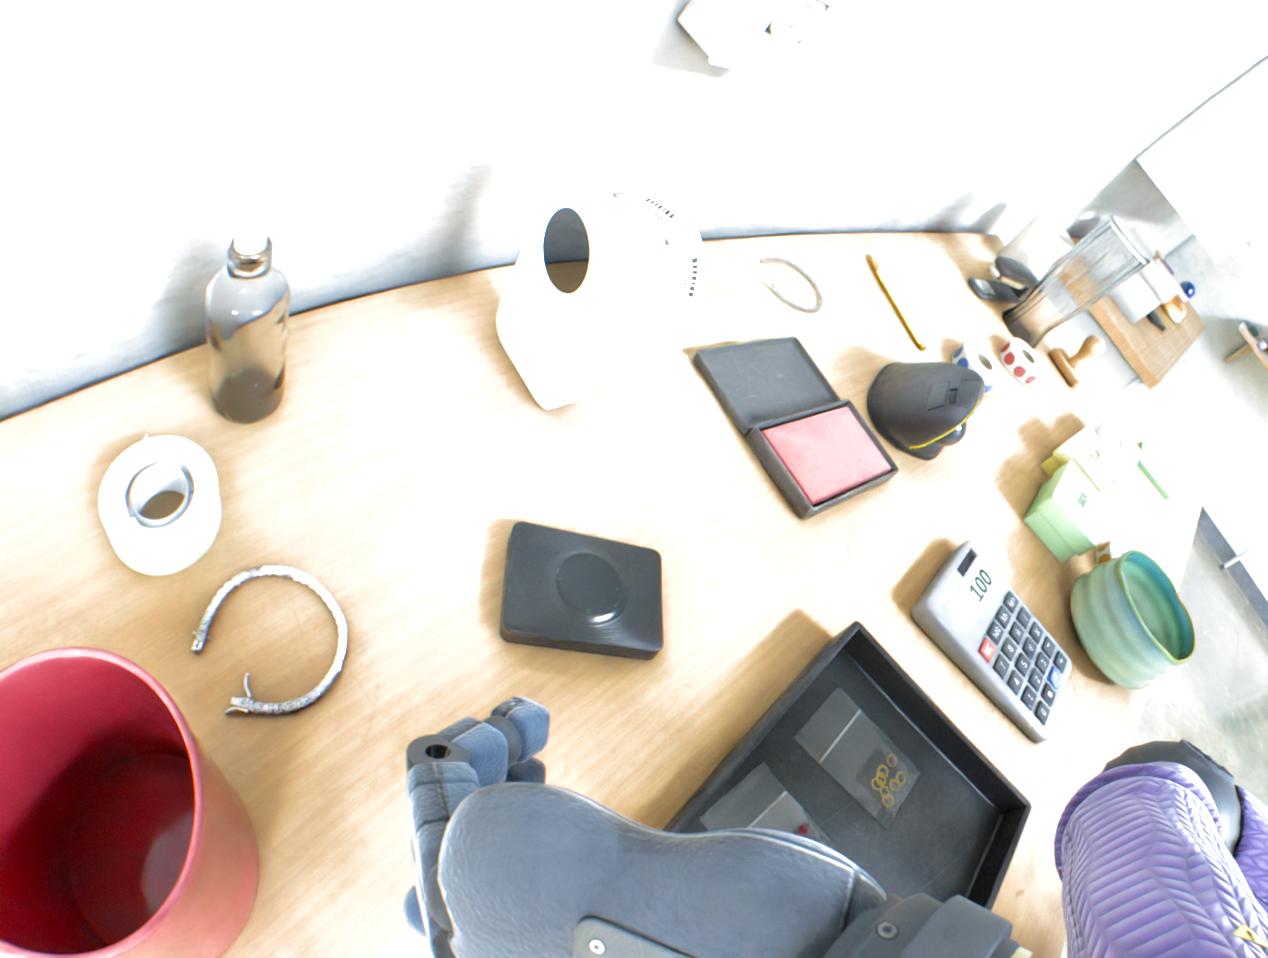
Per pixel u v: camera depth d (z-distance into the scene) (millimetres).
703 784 300
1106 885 196
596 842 101
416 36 163
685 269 279
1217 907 168
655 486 363
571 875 96
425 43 170
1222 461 3775
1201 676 3010
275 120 133
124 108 70
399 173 216
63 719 70
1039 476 744
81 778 82
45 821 64
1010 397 787
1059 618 635
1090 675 629
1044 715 521
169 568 135
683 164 402
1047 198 1111
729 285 494
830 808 353
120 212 92
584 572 292
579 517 316
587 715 276
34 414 88
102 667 75
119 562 118
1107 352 1404
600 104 292
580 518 316
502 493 284
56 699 66
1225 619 3611
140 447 124
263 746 154
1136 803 258
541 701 261
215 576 155
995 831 437
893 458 557
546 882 95
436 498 254
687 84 331
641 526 345
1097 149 1019
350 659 197
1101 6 560
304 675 178
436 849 102
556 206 256
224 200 135
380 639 211
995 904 410
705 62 324
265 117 128
